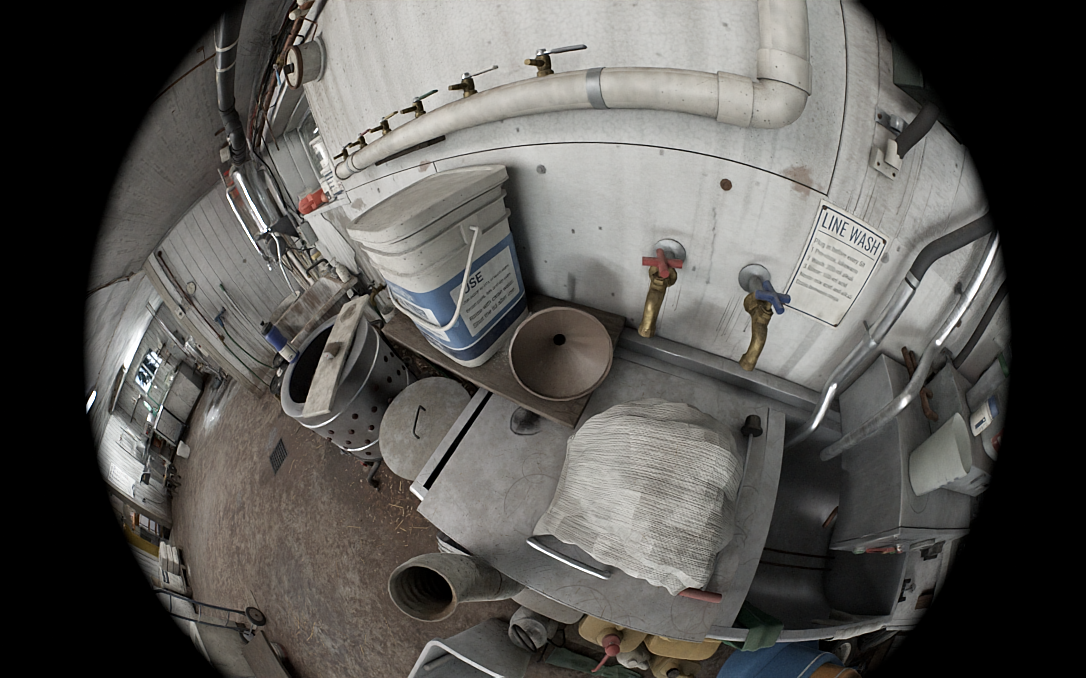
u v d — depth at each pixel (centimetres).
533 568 34.2
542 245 55.1
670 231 38.4
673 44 15.4
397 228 28.0
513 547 37.0
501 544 37.5
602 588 30.4
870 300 21.1
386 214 34.3
